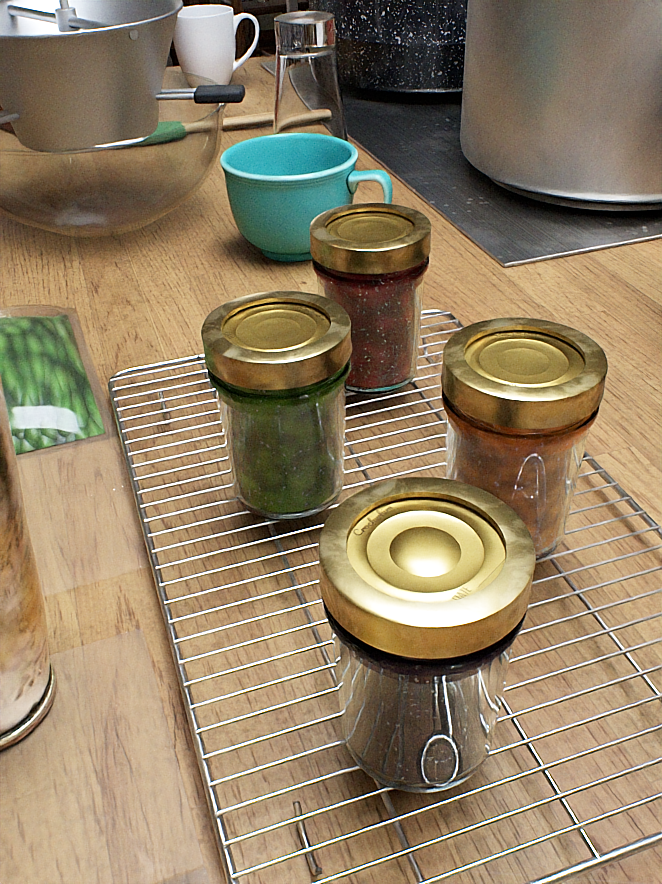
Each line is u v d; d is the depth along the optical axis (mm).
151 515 482
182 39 1171
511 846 322
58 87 697
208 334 401
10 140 1061
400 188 883
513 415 355
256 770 332
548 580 409
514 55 754
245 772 331
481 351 387
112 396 554
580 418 361
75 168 967
